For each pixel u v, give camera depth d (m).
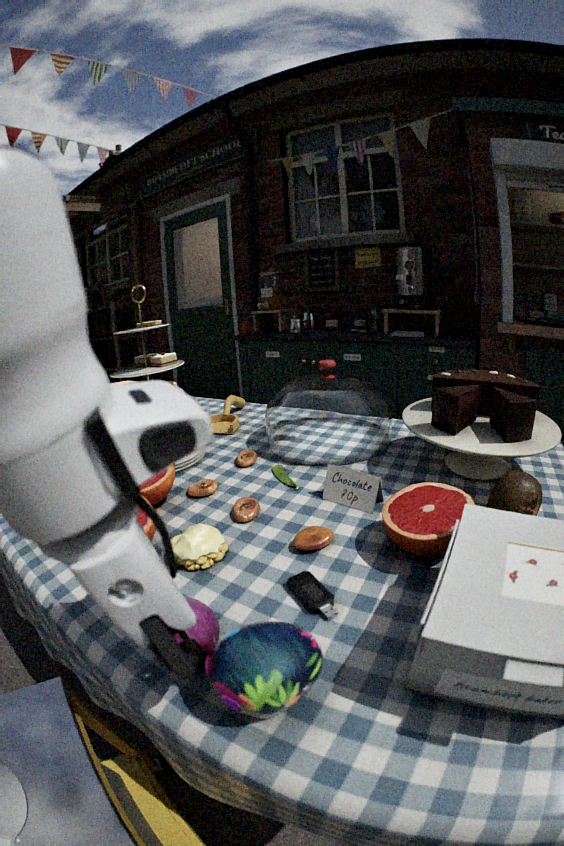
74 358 0.124
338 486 0.504
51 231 0.097
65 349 0.118
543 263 1.771
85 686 0.307
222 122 2.474
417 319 2.238
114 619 0.158
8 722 0.230
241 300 3.037
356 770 0.153
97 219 3.498
